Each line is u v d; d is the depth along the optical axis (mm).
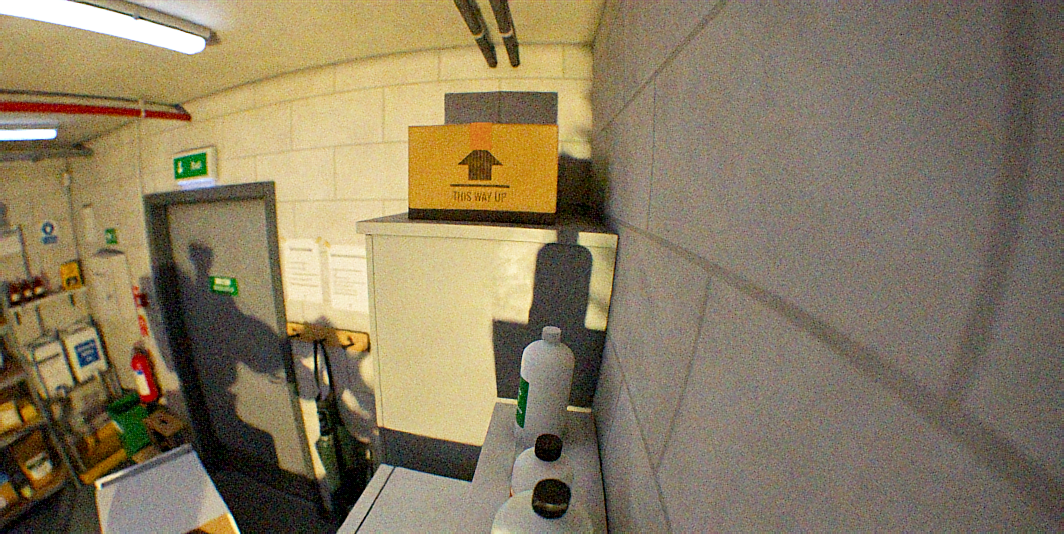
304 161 1454
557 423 615
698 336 279
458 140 774
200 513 1302
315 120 1391
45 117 1153
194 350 2165
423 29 1010
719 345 238
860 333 101
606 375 669
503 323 778
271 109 1430
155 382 2210
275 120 1439
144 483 1388
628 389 494
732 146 223
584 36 988
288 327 1691
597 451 614
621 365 558
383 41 1100
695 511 222
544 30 978
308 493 2236
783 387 152
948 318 59
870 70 84
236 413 2209
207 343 2099
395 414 924
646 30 424
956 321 56
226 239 1819
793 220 154
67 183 2022
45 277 1964
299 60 1217
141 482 1389
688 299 310
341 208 1466
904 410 72
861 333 100
